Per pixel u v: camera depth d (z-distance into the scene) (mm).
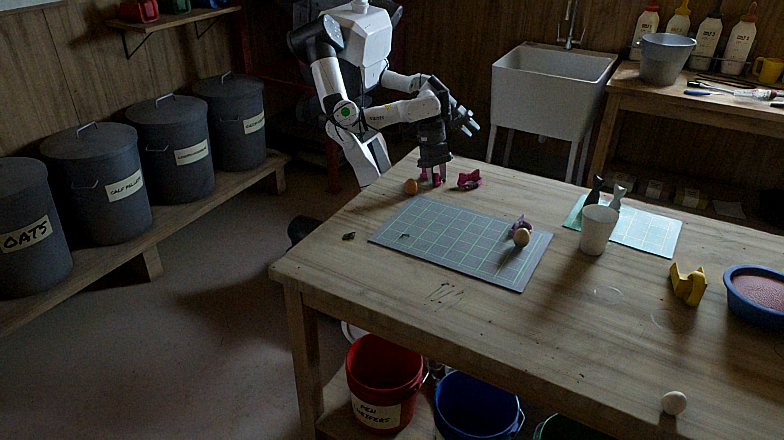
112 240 2463
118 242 2480
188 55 2975
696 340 1188
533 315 1250
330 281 1346
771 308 1186
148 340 2298
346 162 3710
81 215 2379
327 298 1322
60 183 2307
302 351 1554
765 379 1097
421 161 1708
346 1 1911
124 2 2561
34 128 2359
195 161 2704
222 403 2029
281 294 2561
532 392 1170
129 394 2059
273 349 2263
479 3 3319
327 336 2331
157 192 2777
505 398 1602
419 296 1301
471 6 3353
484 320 1234
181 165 2667
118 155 2292
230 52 3240
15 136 2300
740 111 2373
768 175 2973
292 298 1451
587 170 3482
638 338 1191
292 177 3553
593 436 1518
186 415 1983
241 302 2509
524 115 2898
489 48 3423
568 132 2823
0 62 2170
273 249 2867
